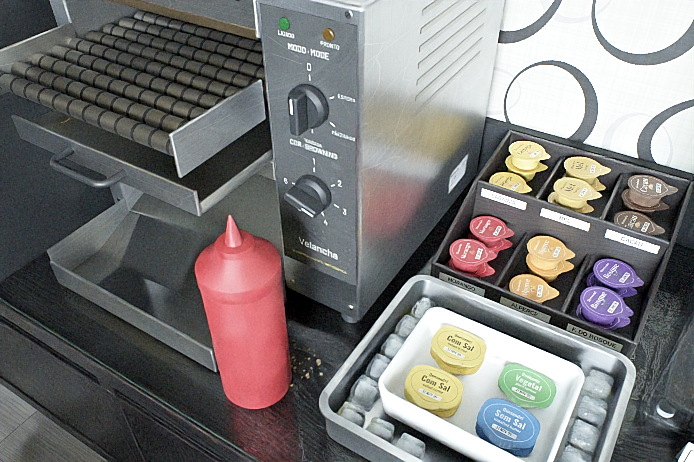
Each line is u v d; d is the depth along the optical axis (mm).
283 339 616
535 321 679
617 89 811
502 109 920
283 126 594
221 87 599
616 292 737
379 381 608
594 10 771
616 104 823
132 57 652
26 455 1582
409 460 552
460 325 676
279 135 605
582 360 668
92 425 1313
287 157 617
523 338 698
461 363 637
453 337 665
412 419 599
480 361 640
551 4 796
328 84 533
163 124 551
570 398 598
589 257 778
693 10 713
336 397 626
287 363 646
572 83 840
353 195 596
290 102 529
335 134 563
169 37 705
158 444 1123
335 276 687
